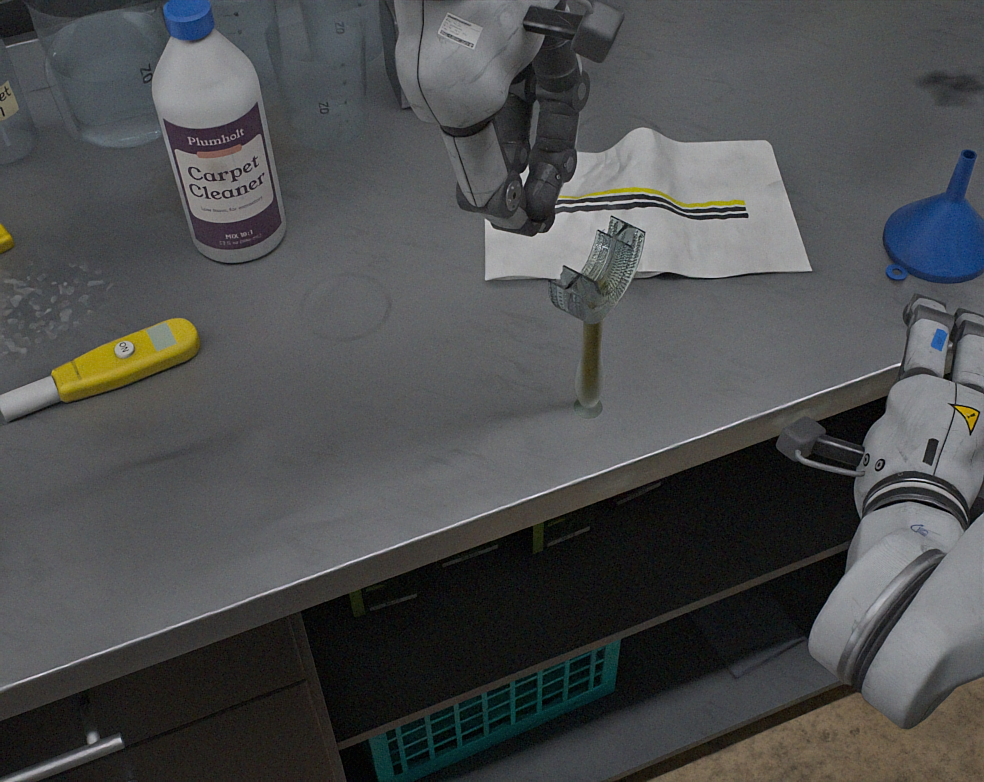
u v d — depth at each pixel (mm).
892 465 755
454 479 954
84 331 1052
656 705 1681
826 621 661
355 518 934
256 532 928
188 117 974
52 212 1143
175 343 1015
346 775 1629
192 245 1113
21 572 910
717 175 1152
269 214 1076
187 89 964
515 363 1024
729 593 1384
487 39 622
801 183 1150
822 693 1803
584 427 982
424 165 1174
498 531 955
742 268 1080
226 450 974
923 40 1278
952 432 745
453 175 1165
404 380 1014
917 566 652
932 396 759
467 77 624
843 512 1433
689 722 1666
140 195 1154
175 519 936
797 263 1083
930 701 660
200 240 1085
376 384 1012
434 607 1367
